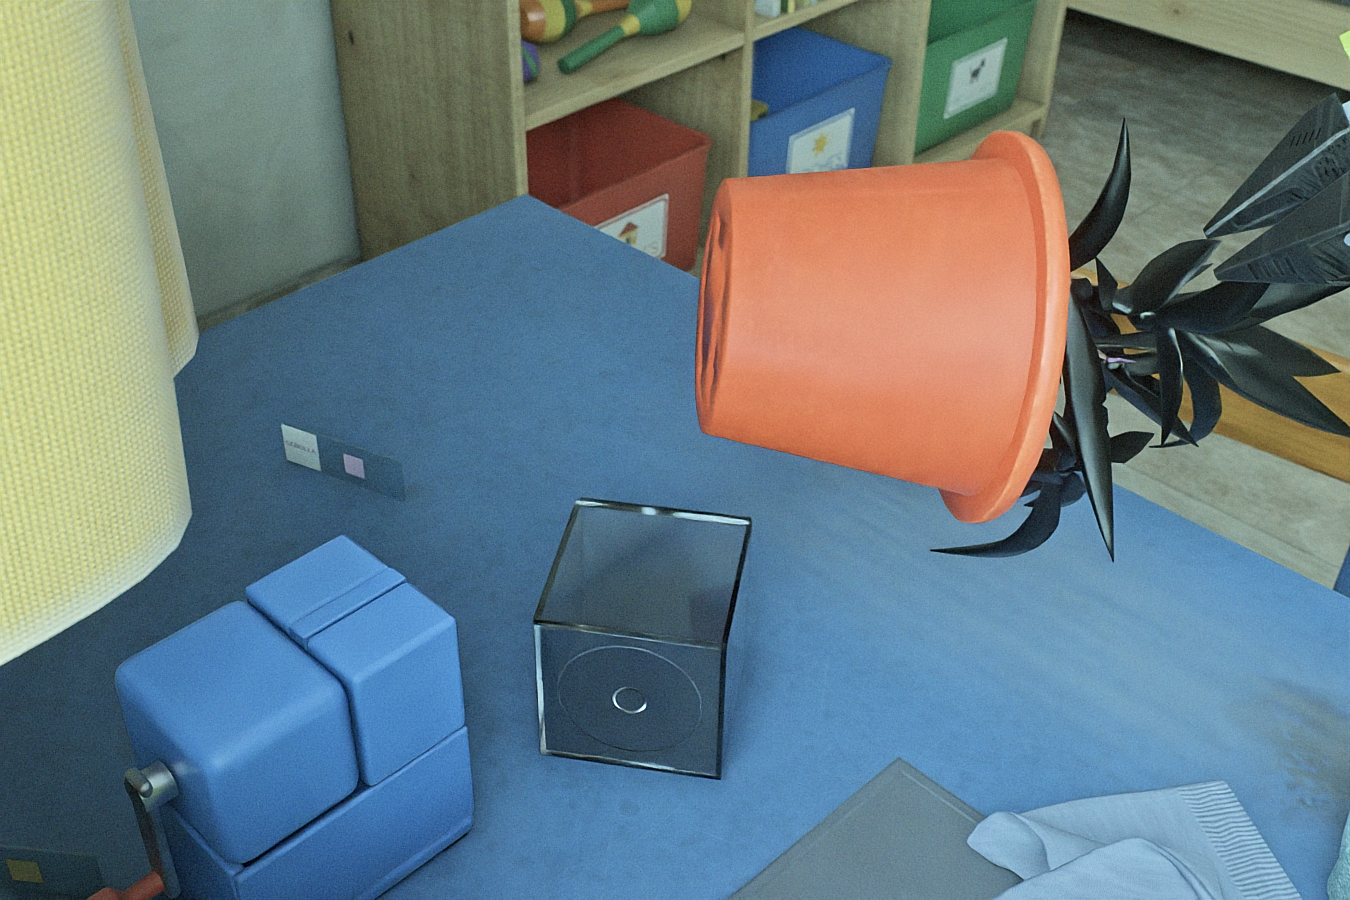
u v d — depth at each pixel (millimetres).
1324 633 701
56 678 672
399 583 553
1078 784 627
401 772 552
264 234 2080
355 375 868
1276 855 598
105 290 285
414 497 778
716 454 809
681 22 2073
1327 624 706
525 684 671
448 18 1812
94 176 275
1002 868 590
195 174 1963
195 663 518
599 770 631
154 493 317
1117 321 1143
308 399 848
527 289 947
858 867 590
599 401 849
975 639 696
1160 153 2727
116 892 521
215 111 1945
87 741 642
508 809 614
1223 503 1909
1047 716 658
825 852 596
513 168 1844
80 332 283
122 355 295
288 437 791
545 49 1991
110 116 275
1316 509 1900
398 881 580
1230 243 2457
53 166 265
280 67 1987
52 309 276
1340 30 2428
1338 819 613
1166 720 656
